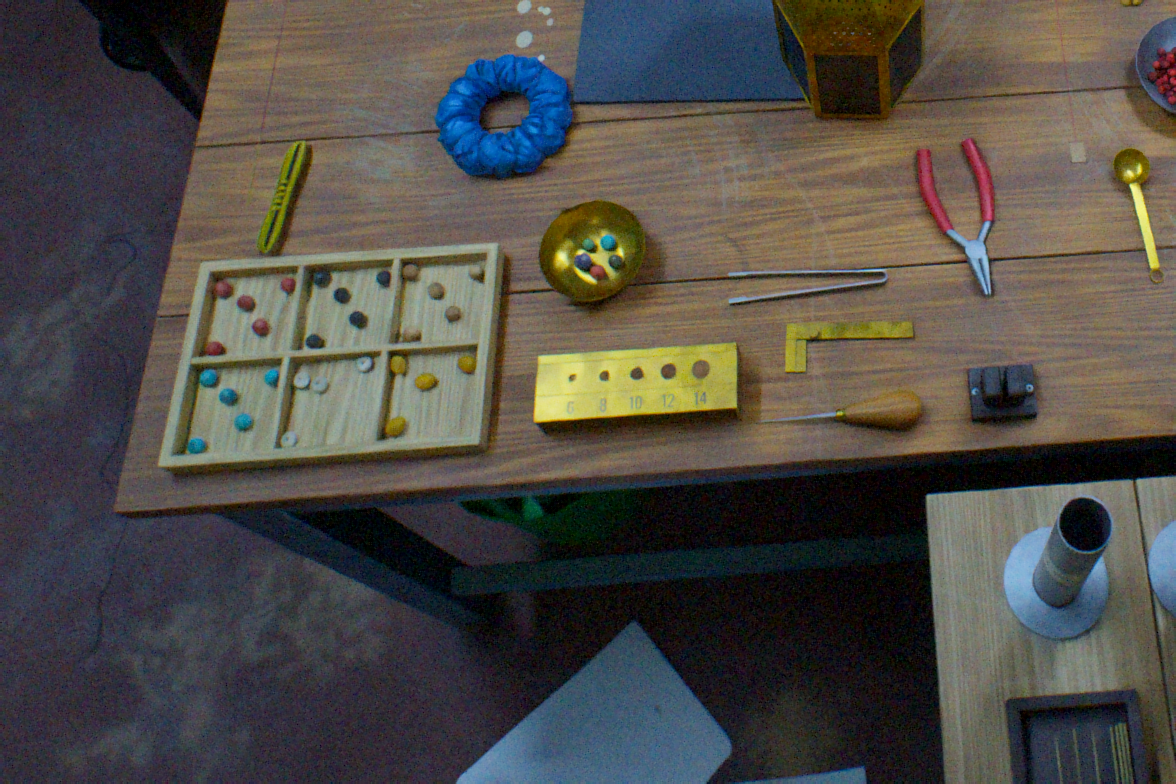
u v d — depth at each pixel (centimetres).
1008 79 121.4
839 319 110.1
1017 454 107.0
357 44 123.4
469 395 106.4
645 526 178.0
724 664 169.6
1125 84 121.1
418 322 109.5
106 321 192.4
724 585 174.3
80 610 172.9
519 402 106.7
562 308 110.6
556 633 171.4
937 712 166.8
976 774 89.1
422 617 172.4
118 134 207.5
